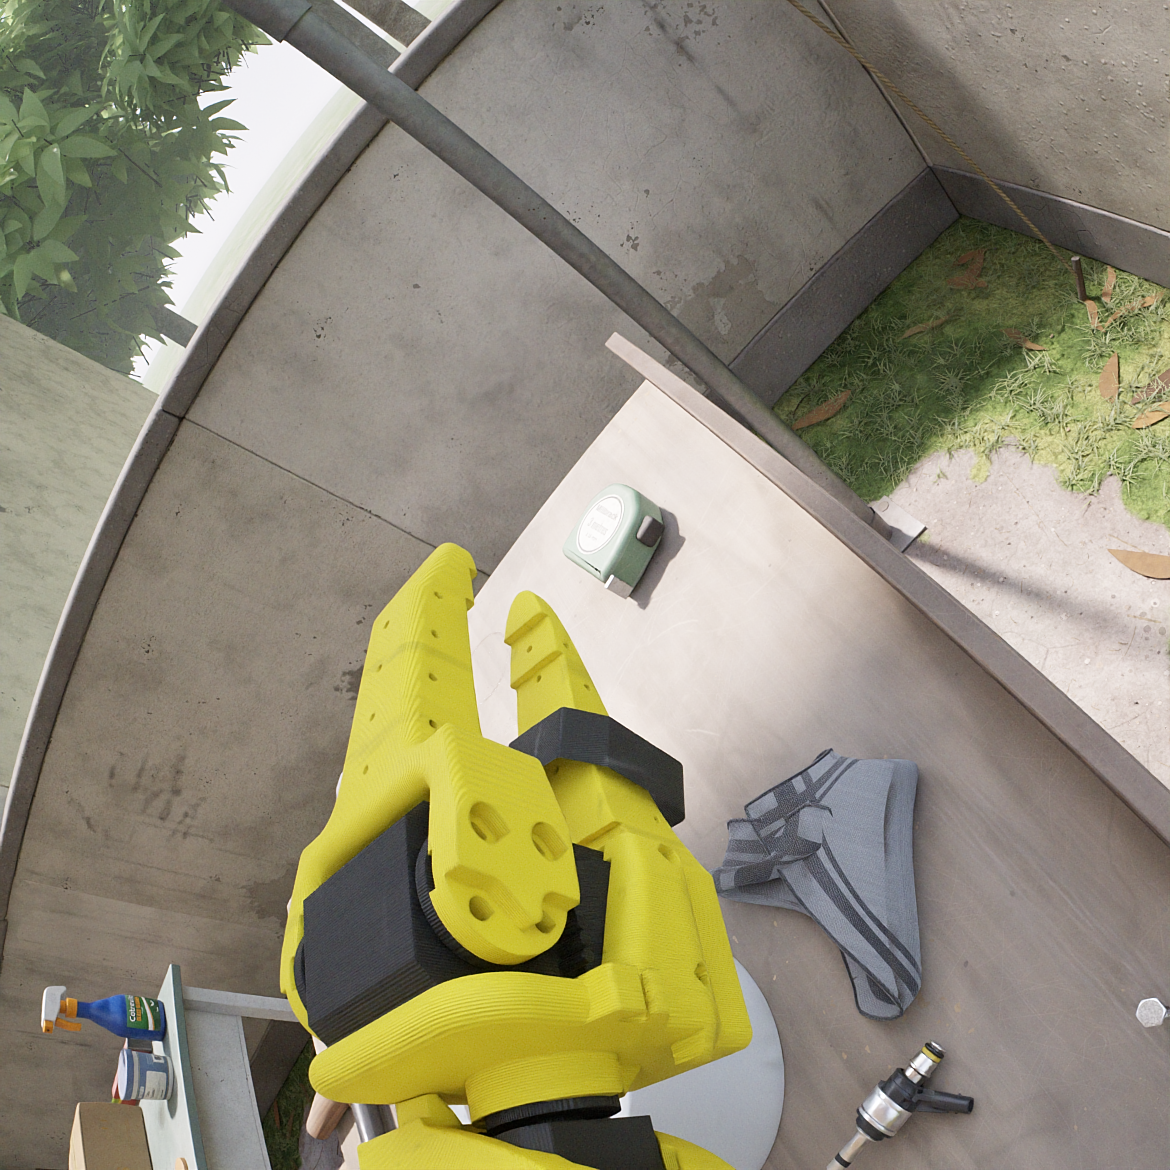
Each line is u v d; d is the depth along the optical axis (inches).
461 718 4.53
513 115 40.01
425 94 35.83
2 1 166.53
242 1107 41.69
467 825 3.45
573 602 22.39
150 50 192.88
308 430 46.93
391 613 4.77
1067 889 13.18
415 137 24.69
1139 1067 11.82
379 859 3.63
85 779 50.12
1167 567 46.15
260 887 68.94
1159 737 44.30
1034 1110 12.47
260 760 60.94
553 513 24.42
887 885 13.89
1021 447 53.66
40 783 47.22
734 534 19.53
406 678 4.31
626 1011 3.63
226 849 63.81
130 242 309.99
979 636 12.96
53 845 50.83
